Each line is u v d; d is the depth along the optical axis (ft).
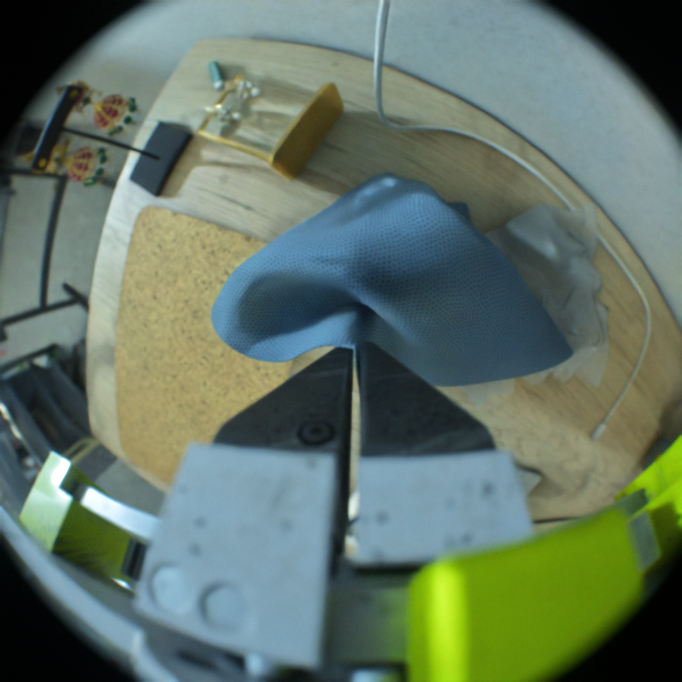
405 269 0.318
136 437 0.963
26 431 2.478
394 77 0.513
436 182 0.603
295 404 0.199
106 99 0.293
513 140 0.531
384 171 0.609
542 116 0.435
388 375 0.239
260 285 0.381
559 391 0.728
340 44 0.510
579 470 0.816
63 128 0.241
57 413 3.034
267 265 0.354
